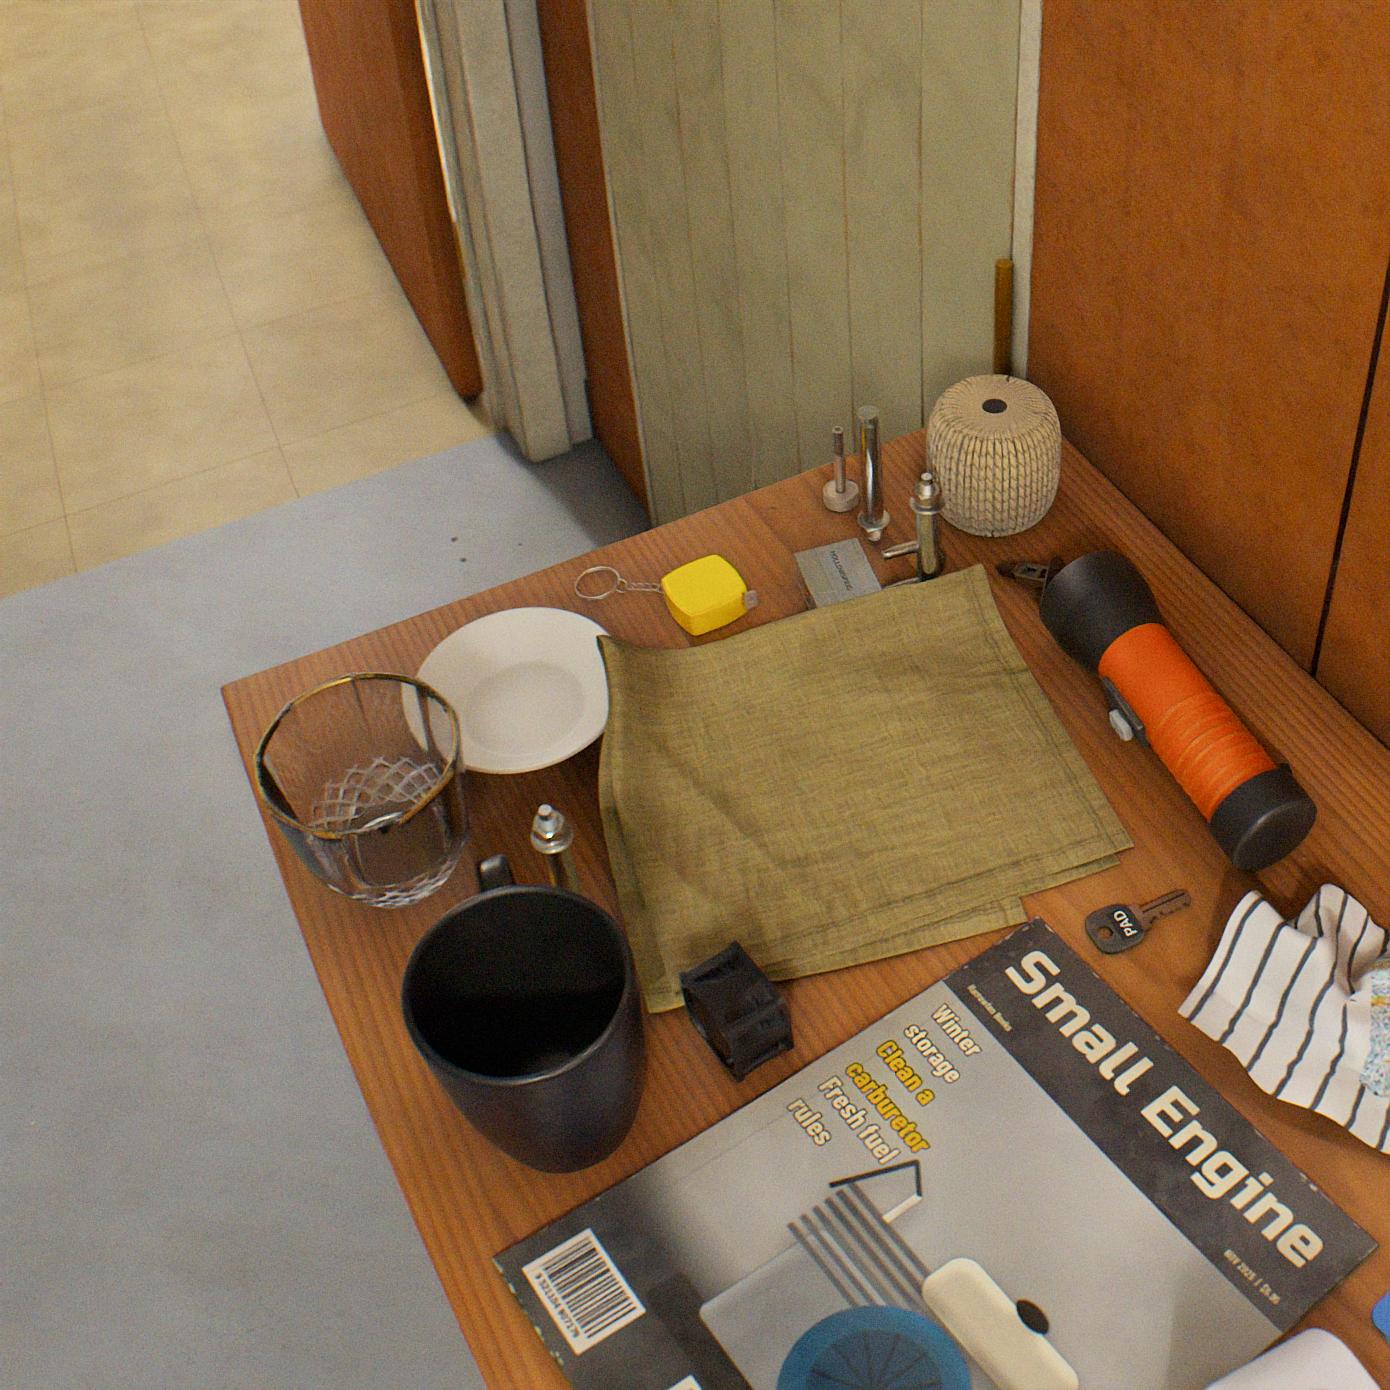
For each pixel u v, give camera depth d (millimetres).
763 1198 579
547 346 2023
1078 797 765
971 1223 579
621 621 837
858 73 1127
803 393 1404
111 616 1781
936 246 1100
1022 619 865
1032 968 681
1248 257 811
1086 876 729
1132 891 724
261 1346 1123
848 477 949
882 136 1123
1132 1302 556
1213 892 727
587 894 694
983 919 703
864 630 831
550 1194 571
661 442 1864
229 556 1892
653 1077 622
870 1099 621
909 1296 551
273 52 3011
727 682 803
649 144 1577
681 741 768
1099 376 967
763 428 1526
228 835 1552
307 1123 1301
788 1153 596
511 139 1854
